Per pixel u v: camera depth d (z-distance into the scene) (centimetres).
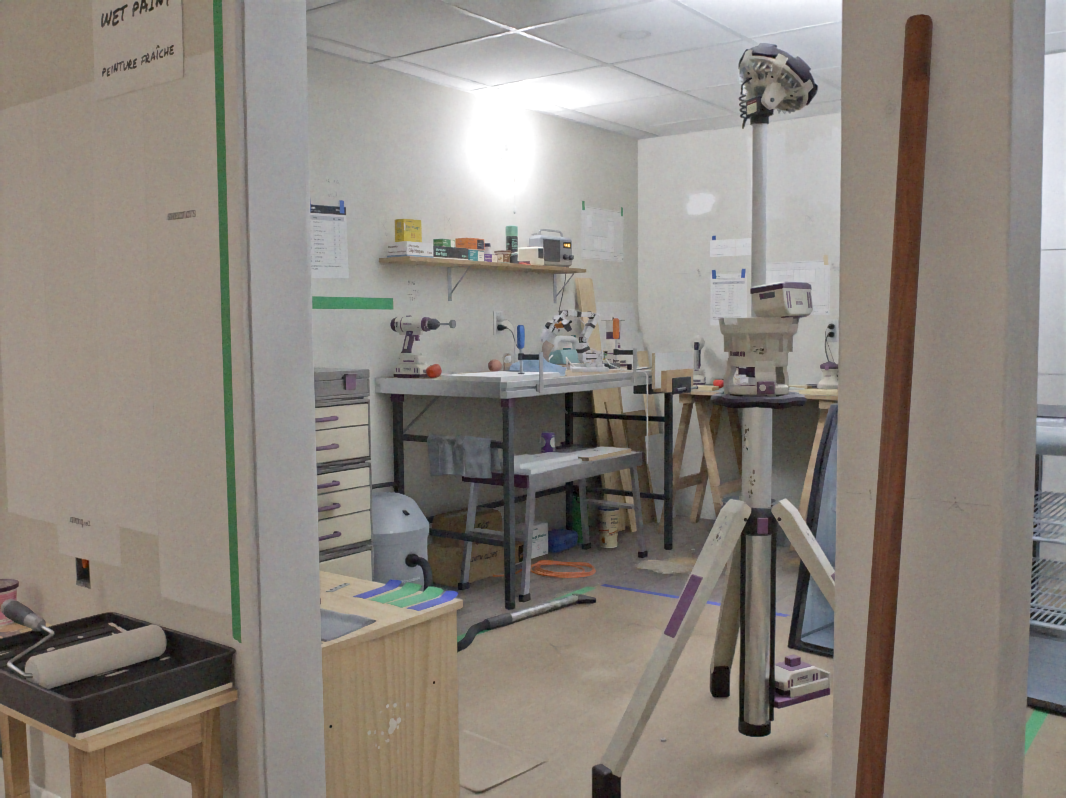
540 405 506.6
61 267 197.2
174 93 171.3
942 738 97.5
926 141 94.7
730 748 256.3
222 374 168.3
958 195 93.3
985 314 92.6
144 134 177.4
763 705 245.2
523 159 487.6
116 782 198.1
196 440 173.9
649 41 374.1
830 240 509.5
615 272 558.7
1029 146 96.9
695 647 337.6
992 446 93.0
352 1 324.4
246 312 162.3
